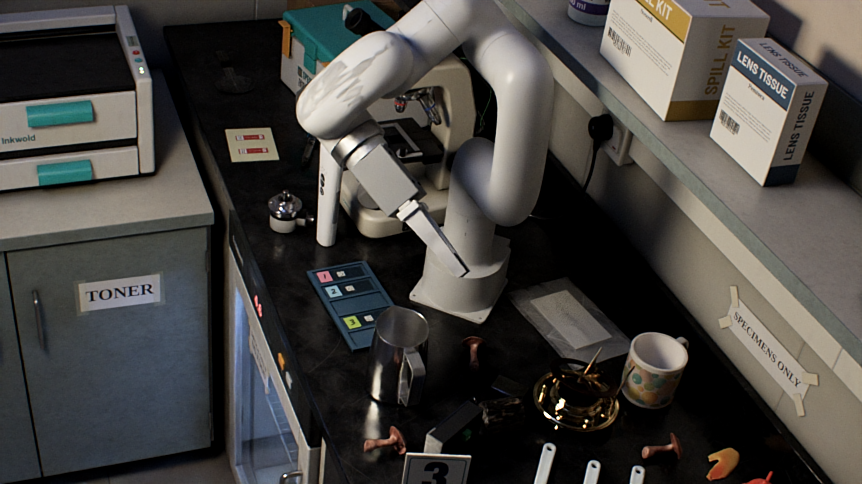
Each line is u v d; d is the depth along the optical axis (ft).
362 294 5.487
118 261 6.533
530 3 5.309
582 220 6.178
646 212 5.648
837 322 3.437
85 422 7.201
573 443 4.825
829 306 3.488
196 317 7.044
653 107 4.498
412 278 5.687
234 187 6.181
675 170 4.206
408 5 5.397
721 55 4.312
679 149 4.247
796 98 3.866
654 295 5.564
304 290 5.485
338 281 5.549
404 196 4.508
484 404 4.791
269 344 5.744
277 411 7.372
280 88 7.245
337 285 5.534
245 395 7.105
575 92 6.060
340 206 6.159
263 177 6.307
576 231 6.260
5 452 7.072
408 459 4.155
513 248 6.035
